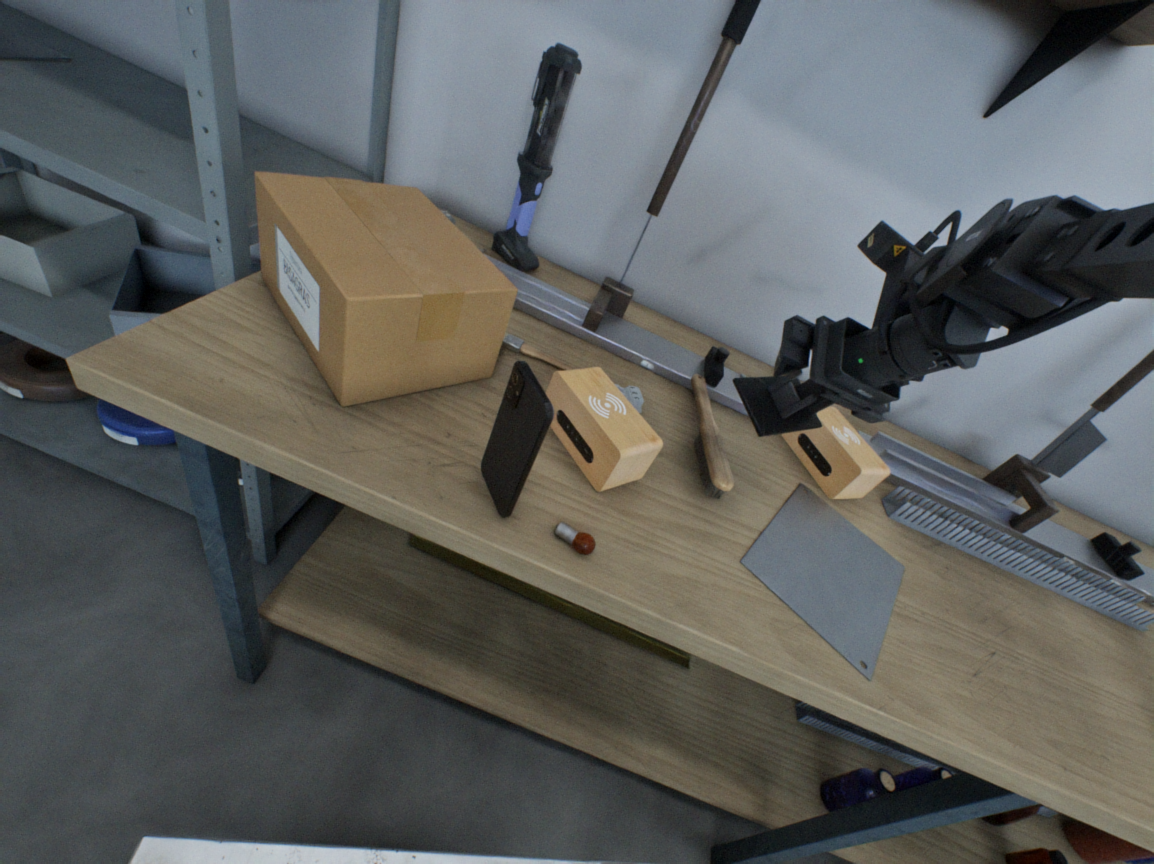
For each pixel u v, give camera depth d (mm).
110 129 765
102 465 1159
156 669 1023
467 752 1119
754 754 1173
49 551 1101
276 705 1053
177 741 957
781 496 718
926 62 715
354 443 509
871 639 575
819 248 894
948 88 727
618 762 1053
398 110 912
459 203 991
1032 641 689
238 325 568
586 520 549
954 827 1225
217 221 696
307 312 537
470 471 539
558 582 497
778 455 796
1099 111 705
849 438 769
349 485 477
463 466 540
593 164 894
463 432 577
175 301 1096
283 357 558
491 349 625
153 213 692
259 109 967
